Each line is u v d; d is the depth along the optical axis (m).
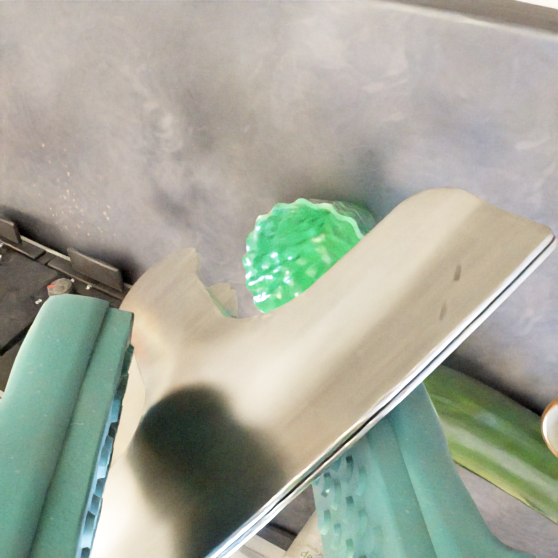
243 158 0.398
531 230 0.067
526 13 0.272
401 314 0.072
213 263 0.477
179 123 0.411
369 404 0.065
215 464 0.074
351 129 0.342
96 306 0.076
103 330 0.073
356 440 0.065
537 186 0.300
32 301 0.526
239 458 0.072
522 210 0.312
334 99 0.336
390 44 0.300
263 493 0.066
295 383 0.075
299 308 0.082
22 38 0.448
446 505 0.059
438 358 0.065
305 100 0.347
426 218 0.079
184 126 0.410
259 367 0.079
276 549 0.720
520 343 0.361
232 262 0.464
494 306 0.065
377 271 0.078
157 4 0.363
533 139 0.287
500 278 0.065
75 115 0.466
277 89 0.353
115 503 0.078
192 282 0.104
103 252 0.555
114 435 0.067
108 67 0.417
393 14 0.290
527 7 0.279
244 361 0.081
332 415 0.067
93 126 0.462
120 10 0.381
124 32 0.390
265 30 0.334
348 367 0.071
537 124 0.282
